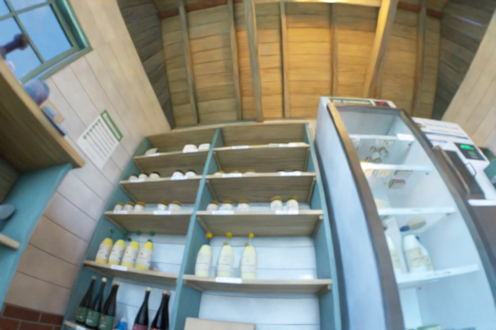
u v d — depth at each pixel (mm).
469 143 993
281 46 1849
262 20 1709
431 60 1609
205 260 1024
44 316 728
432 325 497
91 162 1184
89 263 1034
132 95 1552
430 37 1466
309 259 1255
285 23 1642
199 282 998
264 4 1608
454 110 1559
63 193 957
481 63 1033
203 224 1236
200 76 2099
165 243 1443
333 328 767
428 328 500
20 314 591
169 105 2252
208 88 2170
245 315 1099
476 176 827
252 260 997
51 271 835
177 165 1654
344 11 1538
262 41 1838
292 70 1979
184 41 1811
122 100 1431
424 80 1758
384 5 1036
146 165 1663
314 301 1099
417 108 1883
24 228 442
